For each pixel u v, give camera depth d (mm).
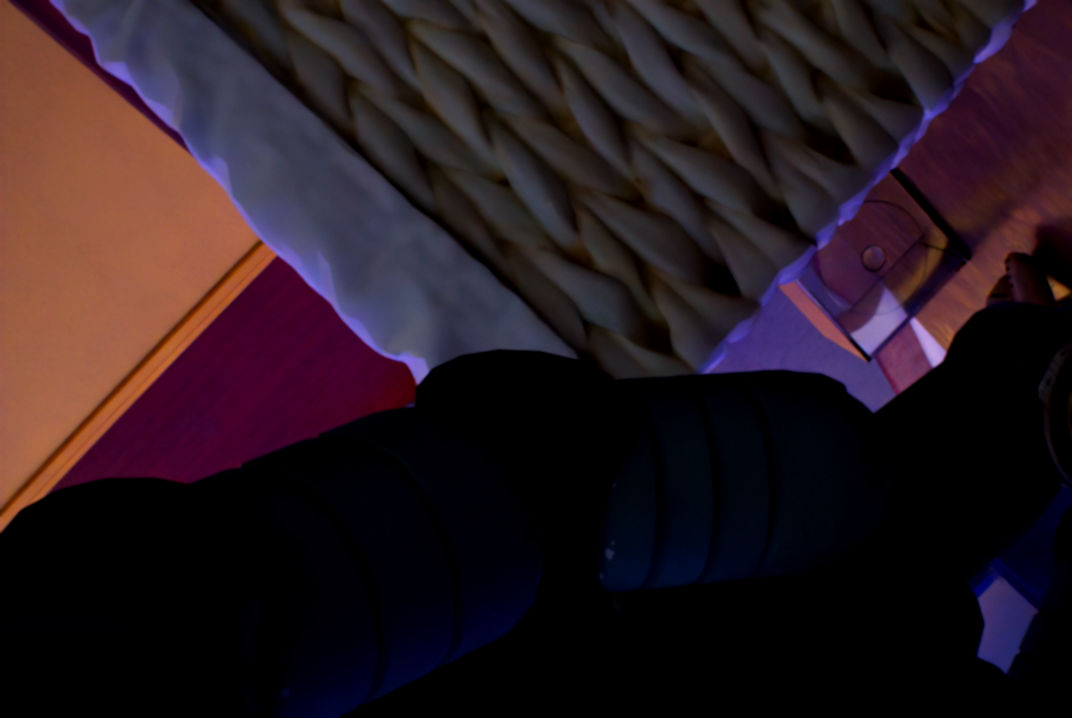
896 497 349
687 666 241
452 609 203
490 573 206
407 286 450
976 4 461
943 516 350
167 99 455
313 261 452
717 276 463
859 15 458
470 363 227
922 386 369
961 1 462
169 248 3077
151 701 166
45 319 2988
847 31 458
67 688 163
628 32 458
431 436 209
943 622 247
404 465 205
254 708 189
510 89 456
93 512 190
